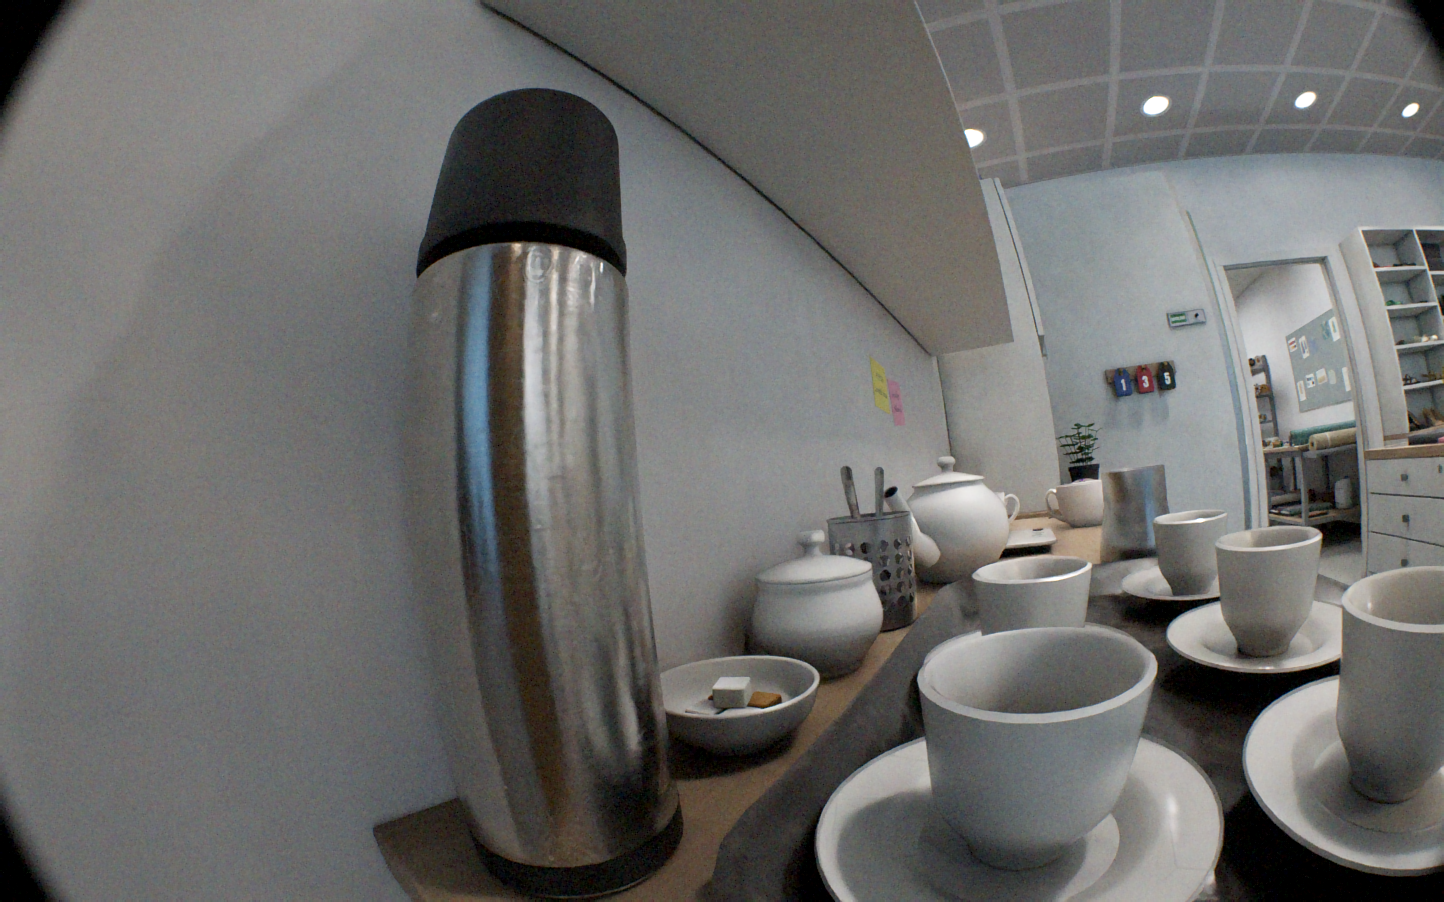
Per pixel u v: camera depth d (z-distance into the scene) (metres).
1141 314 1.410
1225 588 0.154
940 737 0.096
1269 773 0.062
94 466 0.060
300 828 0.097
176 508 0.089
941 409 1.218
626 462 0.141
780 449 0.436
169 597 0.081
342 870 0.103
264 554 0.116
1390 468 0.637
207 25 0.061
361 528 0.151
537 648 0.111
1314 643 0.112
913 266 0.665
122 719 0.052
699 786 0.177
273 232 0.119
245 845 0.075
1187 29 0.955
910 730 0.194
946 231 0.558
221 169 0.093
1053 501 1.100
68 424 0.051
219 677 0.091
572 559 0.119
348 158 0.143
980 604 0.220
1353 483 1.983
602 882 0.106
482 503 0.111
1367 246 1.072
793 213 0.516
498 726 0.106
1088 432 1.411
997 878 0.085
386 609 0.155
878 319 0.792
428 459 0.113
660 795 0.128
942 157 0.404
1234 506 1.196
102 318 0.060
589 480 0.126
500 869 0.104
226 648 0.097
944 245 0.597
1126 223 1.408
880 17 0.238
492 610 0.109
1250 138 1.439
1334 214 1.223
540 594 0.113
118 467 0.069
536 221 0.122
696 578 0.318
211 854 0.061
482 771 0.106
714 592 0.332
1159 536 0.266
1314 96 0.819
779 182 0.453
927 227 0.550
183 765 0.068
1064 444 1.464
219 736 0.084
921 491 0.552
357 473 0.152
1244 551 0.140
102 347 0.062
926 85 0.305
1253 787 0.060
